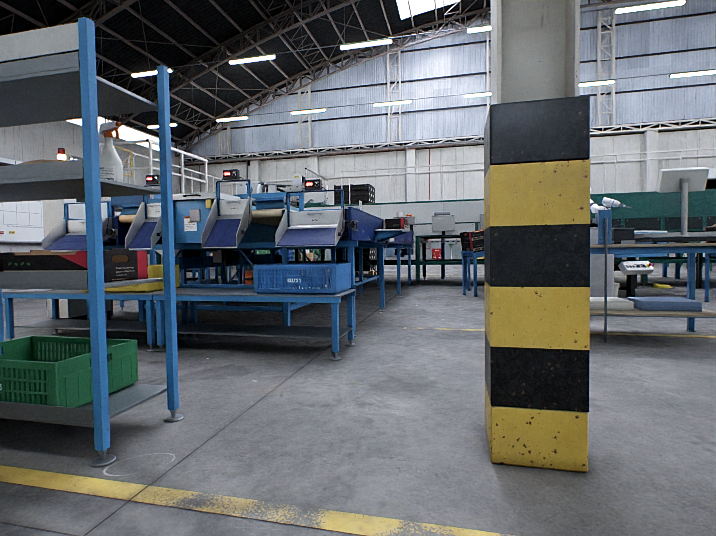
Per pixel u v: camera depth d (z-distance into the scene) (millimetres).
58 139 17344
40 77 1464
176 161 24651
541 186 1347
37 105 1737
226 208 3532
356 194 11655
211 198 3941
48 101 1694
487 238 1506
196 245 3838
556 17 1448
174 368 1826
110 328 3304
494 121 1373
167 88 1794
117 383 1784
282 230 3300
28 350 2007
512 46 1484
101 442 1454
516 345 1385
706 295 5327
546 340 1362
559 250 1342
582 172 1318
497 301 1393
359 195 11637
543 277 1357
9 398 1569
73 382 1579
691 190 3142
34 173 1475
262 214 3497
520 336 1381
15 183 1507
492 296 1396
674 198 7109
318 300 2807
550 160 1339
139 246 3478
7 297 3437
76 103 1721
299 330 3099
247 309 3748
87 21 1406
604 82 14792
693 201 7046
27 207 6672
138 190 1721
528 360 1378
